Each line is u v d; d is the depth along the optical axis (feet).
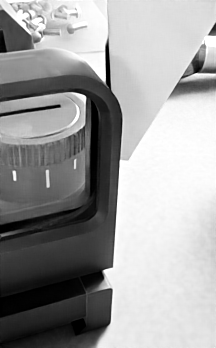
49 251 0.340
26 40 0.460
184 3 0.254
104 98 0.286
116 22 0.274
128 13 0.267
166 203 0.504
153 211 0.493
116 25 0.276
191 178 0.538
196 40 0.272
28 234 0.333
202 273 0.432
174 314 0.397
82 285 0.360
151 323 0.390
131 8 0.264
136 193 0.514
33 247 0.332
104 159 0.316
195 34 0.269
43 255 0.340
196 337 0.381
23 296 0.350
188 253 0.450
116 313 0.396
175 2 0.254
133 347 0.372
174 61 0.289
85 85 0.277
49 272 0.352
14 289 0.349
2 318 0.336
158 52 0.286
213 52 0.687
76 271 0.362
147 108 0.331
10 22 0.457
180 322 0.391
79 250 0.350
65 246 0.343
